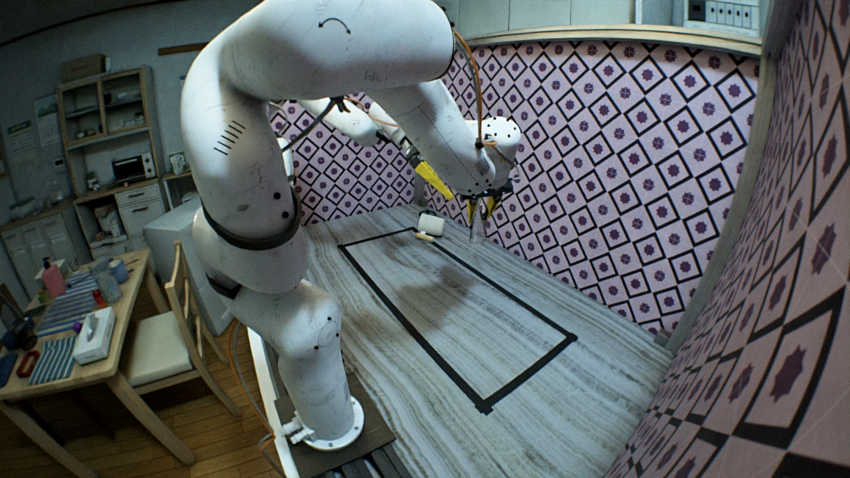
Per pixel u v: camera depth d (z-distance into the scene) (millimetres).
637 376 559
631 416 464
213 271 309
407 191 1574
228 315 1674
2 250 897
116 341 625
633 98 622
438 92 344
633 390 525
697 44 413
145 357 844
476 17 1287
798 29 128
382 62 194
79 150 1440
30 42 814
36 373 381
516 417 507
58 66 1098
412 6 195
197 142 186
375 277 967
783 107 222
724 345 211
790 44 171
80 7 941
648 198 654
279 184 238
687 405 220
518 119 973
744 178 404
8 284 913
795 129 160
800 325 74
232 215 214
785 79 211
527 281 958
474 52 1054
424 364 644
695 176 531
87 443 660
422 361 653
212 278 315
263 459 937
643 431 349
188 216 1414
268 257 246
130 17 1369
